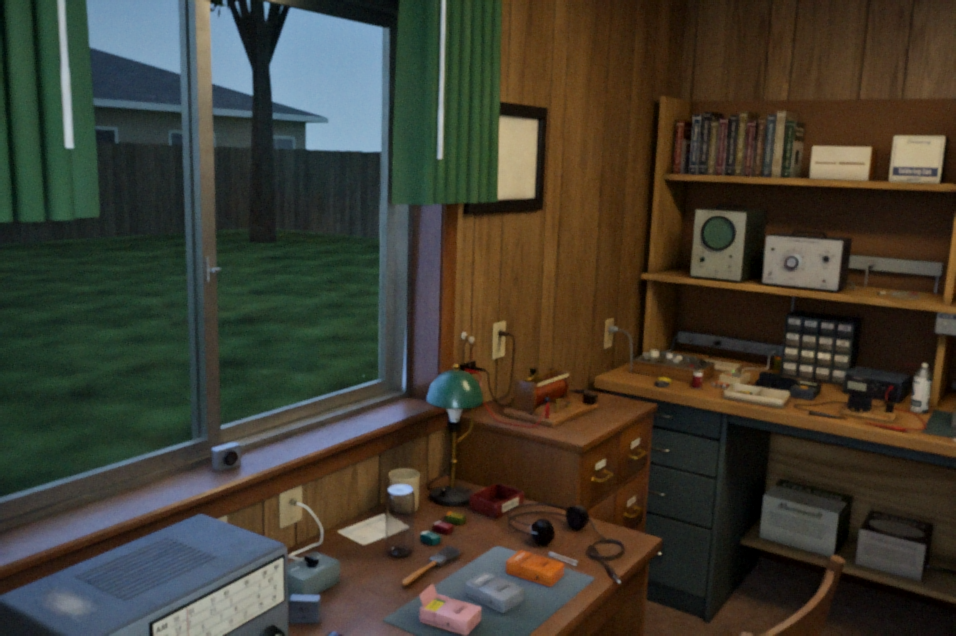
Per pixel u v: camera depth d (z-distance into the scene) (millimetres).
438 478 2429
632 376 3225
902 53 3118
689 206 3624
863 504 3339
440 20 2008
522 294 2740
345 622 1667
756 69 3418
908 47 3104
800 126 3220
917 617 3212
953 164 3051
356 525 2105
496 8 2183
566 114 2823
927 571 3104
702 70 3541
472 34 2122
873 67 3178
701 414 3027
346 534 2053
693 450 3063
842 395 3048
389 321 2430
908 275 3182
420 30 1995
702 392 3029
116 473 1718
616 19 3032
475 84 2144
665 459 3130
